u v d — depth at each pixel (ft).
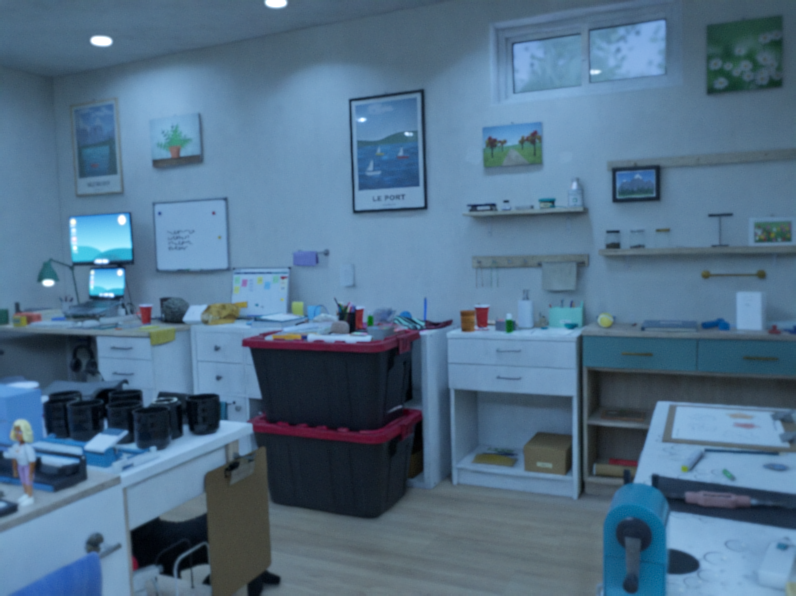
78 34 12.325
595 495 10.009
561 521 9.119
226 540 5.148
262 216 13.188
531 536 8.683
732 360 8.971
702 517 3.270
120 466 4.195
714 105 9.764
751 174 9.643
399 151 11.842
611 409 10.501
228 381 12.096
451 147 11.477
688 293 10.130
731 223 9.806
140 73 14.167
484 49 11.097
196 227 13.837
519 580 7.553
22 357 14.647
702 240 9.987
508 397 11.355
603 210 10.539
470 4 11.128
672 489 3.634
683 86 9.912
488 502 9.880
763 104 9.502
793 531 3.072
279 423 9.718
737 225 9.775
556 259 10.861
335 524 9.255
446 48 11.363
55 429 4.966
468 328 10.371
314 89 12.474
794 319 9.572
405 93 11.665
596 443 10.792
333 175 12.462
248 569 5.398
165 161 13.999
